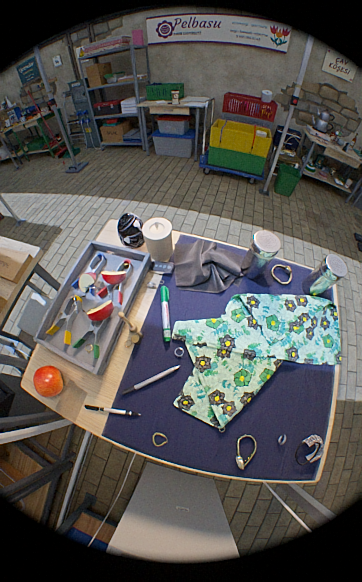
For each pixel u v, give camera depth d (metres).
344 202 1.865
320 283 0.410
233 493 0.653
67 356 0.352
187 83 1.670
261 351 0.395
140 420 0.336
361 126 1.305
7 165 2.770
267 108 1.422
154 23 0.982
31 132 2.459
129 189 1.838
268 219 1.610
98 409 0.337
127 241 0.485
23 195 1.977
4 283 0.441
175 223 1.567
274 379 0.373
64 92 1.873
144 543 0.224
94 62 1.459
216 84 1.605
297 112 1.585
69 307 0.435
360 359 0.979
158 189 1.824
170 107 1.585
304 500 0.252
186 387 0.365
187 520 0.356
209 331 0.418
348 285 1.272
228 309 0.453
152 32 1.089
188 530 0.306
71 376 0.376
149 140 2.316
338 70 0.907
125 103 1.745
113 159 2.243
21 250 0.501
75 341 0.402
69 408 0.339
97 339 0.395
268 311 0.429
